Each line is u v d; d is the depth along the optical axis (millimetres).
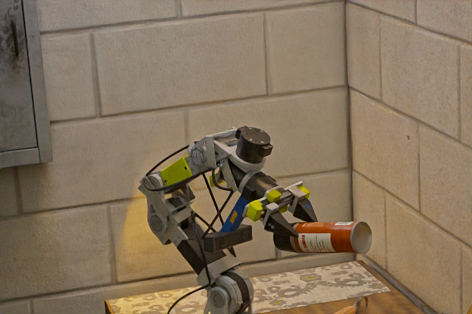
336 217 3152
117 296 3054
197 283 3103
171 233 2550
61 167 2930
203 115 2987
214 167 2393
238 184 2395
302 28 2994
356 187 3117
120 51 2892
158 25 2899
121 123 2939
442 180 2607
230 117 3007
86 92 2897
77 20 2846
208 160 2403
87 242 2996
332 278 2973
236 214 2429
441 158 2596
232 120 3010
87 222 2983
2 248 2945
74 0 2832
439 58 2535
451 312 2660
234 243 2464
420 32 2608
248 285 2509
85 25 2854
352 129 3083
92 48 2876
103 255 3016
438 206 2646
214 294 2498
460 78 2462
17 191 2920
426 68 2605
